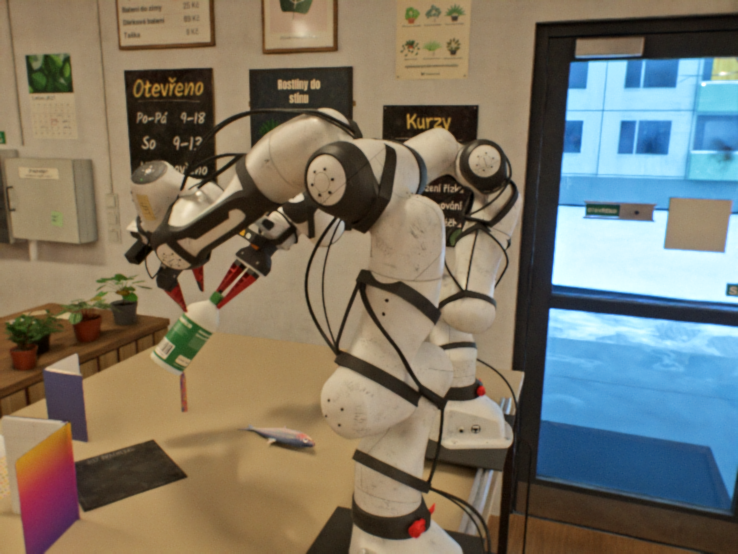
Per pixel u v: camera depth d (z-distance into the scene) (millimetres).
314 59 2619
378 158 846
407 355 875
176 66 2856
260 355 2148
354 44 2546
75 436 1526
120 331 2360
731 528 2463
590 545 2572
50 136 3195
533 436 2671
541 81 2361
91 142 3114
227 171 2877
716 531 2486
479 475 1341
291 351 2192
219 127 1015
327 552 1076
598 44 2228
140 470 1393
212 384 1890
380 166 843
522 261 2527
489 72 2387
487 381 1945
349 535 1122
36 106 3186
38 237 3190
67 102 3112
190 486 1337
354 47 2549
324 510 1258
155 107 2926
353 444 1531
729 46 2135
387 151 866
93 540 1155
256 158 961
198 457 1459
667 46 2199
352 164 808
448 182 2517
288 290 2896
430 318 882
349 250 2746
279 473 1394
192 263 1066
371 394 855
